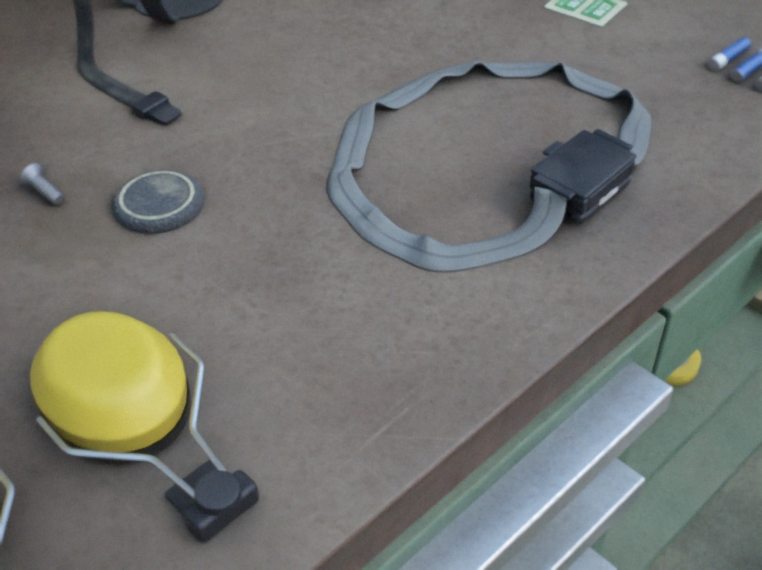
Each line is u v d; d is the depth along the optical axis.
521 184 0.640
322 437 0.499
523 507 0.583
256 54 0.762
